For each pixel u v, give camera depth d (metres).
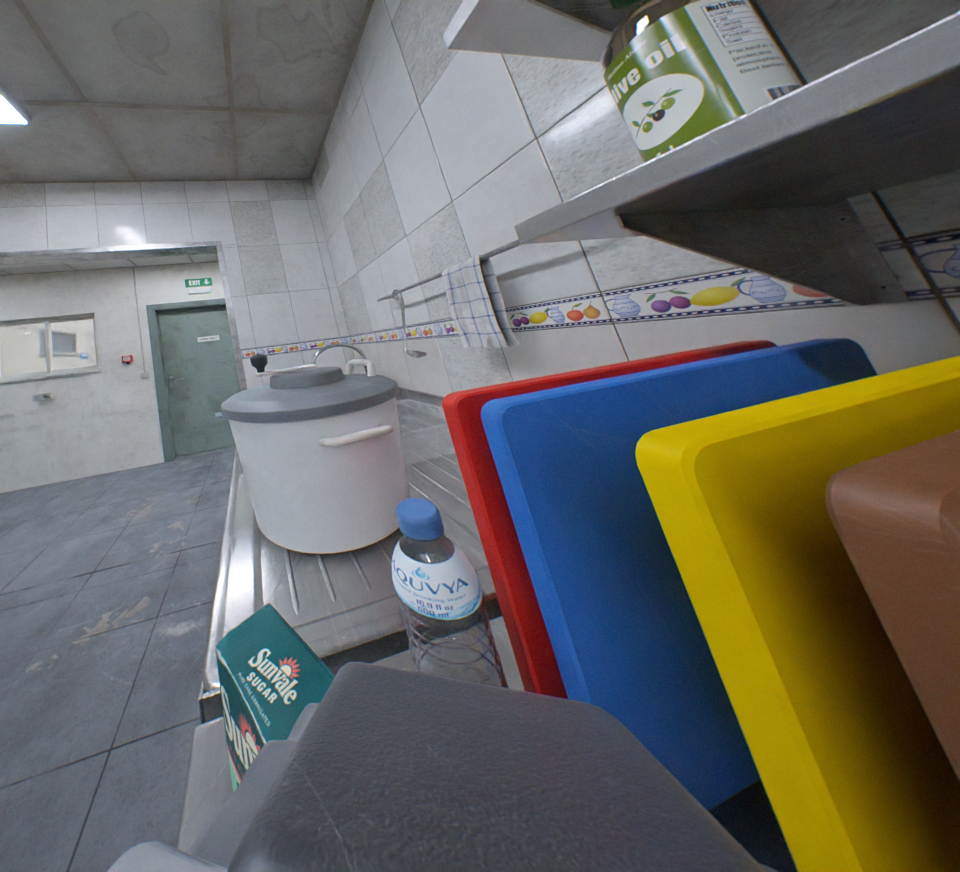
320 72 1.275
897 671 0.110
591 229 0.300
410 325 1.167
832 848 0.096
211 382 3.404
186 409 3.297
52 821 0.677
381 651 0.305
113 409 3.080
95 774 0.747
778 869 0.157
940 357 0.279
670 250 0.439
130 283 3.387
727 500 0.114
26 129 1.374
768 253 0.288
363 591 0.370
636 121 0.292
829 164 0.209
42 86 1.182
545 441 0.203
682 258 0.428
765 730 0.106
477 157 0.734
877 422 0.137
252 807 0.057
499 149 0.674
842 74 0.147
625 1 0.314
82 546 1.743
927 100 0.144
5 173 1.644
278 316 1.831
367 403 0.459
